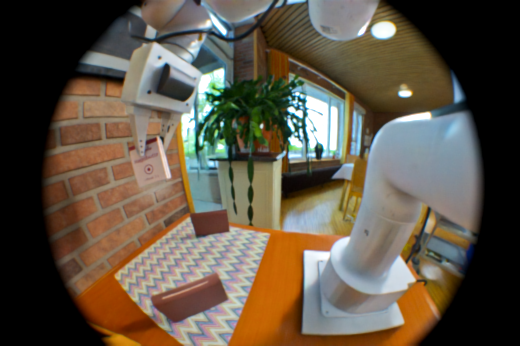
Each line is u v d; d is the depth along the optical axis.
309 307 0.153
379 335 0.080
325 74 2.339
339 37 0.088
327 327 0.116
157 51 0.088
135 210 0.307
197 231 0.336
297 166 2.624
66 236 0.095
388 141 0.087
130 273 0.179
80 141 0.129
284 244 0.320
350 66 1.785
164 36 0.085
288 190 2.337
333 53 1.526
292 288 0.200
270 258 0.277
